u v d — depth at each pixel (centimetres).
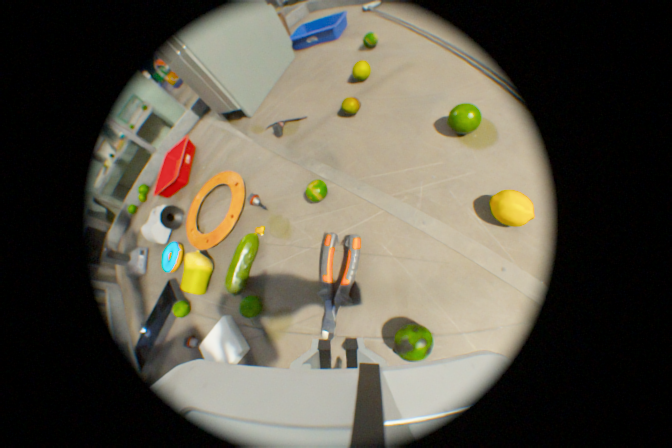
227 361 34.0
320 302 34.0
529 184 25.8
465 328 23.8
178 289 49.7
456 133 34.4
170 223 59.0
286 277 38.5
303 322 33.8
